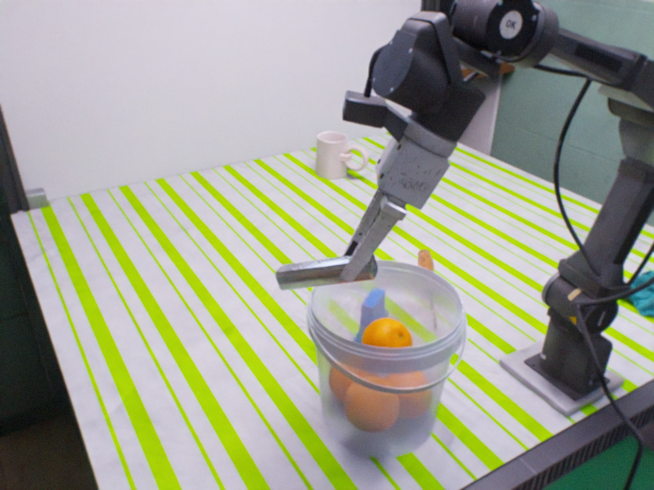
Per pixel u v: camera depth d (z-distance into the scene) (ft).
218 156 5.228
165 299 3.494
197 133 5.031
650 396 2.867
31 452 5.678
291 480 2.409
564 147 6.787
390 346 2.605
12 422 5.833
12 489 5.329
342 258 2.222
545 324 3.326
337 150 4.936
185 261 3.867
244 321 3.317
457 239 4.163
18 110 4.255
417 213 4.510
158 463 2.477
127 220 4.357
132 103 4.643
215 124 5.082
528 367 2.956
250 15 4.832
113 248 4.003
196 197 4.712
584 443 2.610
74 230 4.215
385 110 1.894
